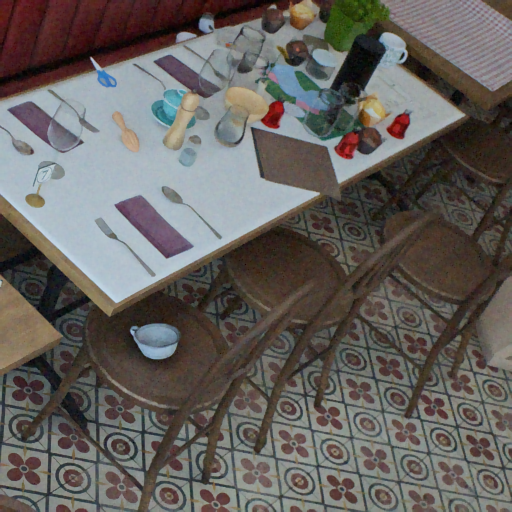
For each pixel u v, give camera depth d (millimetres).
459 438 3531
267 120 3092
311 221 4155
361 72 3225
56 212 2581
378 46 3246
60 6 3393
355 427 3437
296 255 3204
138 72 3118
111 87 3025
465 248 3477
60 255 2479
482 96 3627
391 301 3943
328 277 3172
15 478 2955
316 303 3073
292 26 3587
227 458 3205
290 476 3220
